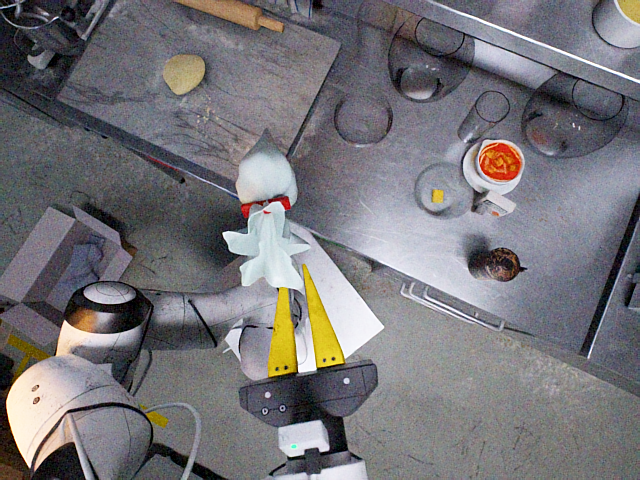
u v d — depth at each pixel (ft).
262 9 3.665
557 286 3.175
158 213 6.469
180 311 2.057
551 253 3.217
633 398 5.744
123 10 3.642
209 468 5.839
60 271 6.277
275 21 3.362
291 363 1.220
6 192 6.635
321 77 3.459
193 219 6.428
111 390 1.340
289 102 3.435
